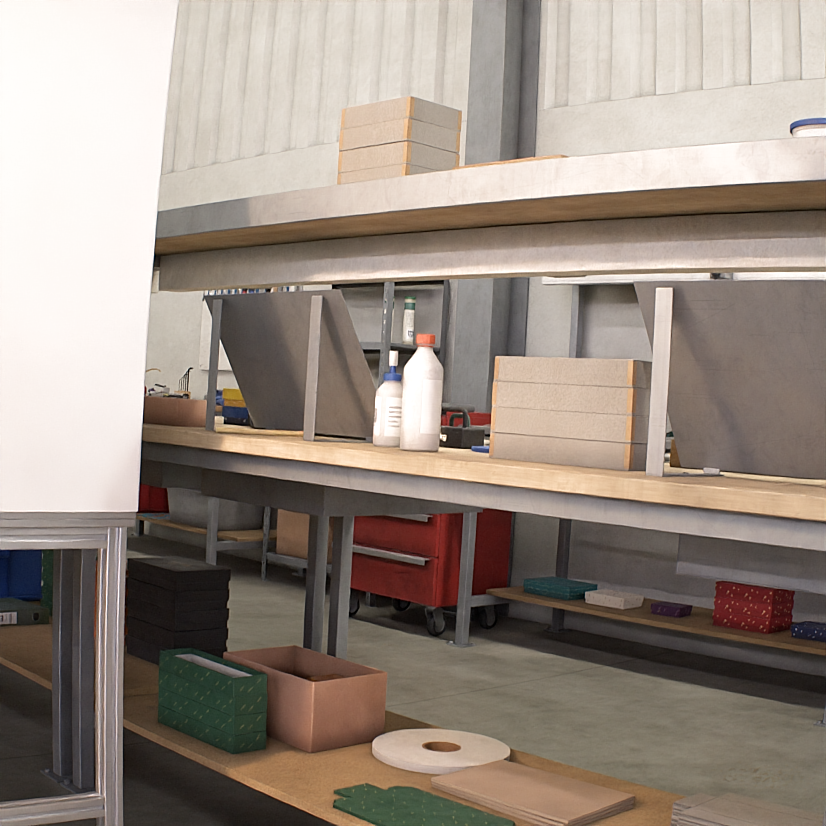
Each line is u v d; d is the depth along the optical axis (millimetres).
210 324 7521
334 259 2447
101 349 2092
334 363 2373
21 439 1998
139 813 2674
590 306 5463
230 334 2569
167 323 7911
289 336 2429
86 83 2034
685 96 5102
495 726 3713
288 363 2477
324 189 2179
